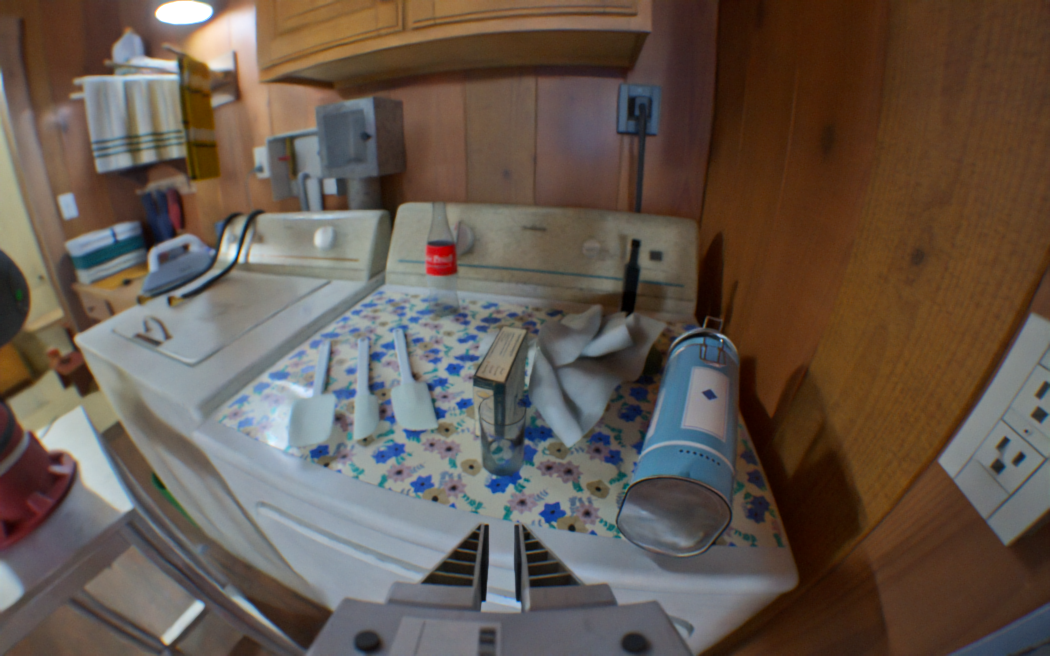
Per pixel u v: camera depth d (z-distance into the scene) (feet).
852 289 0.922
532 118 2.812
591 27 1.634
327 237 2.737
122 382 1.631
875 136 0.764
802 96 1.168
